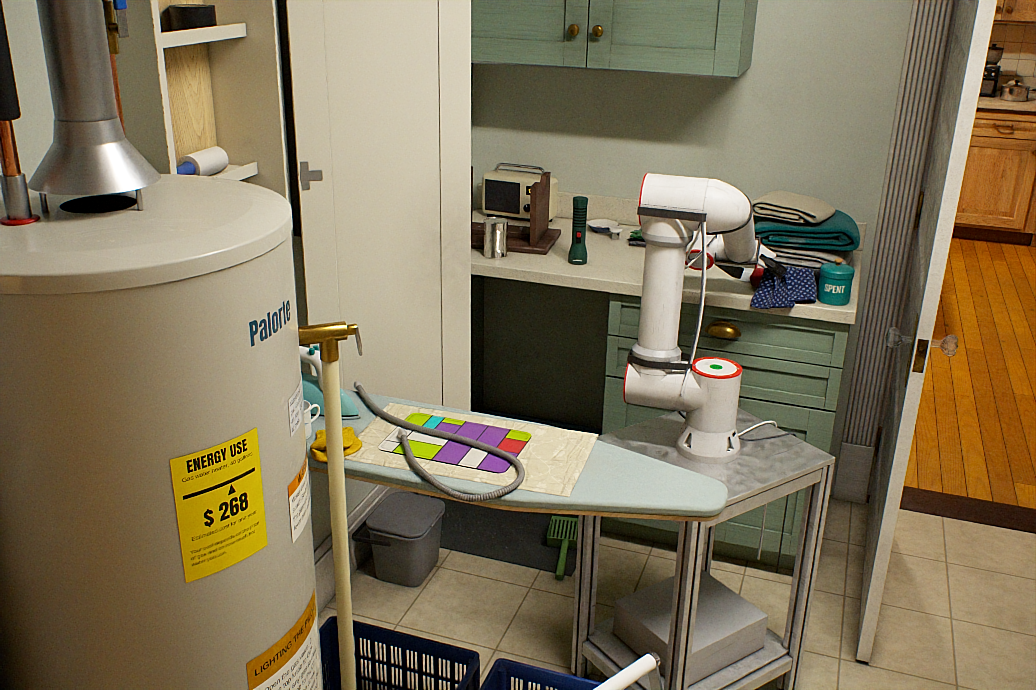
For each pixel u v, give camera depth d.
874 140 3.068
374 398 2.158
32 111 1.642
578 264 2.983
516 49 3.023
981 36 2.080
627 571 3.086
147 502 1.276
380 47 2.034
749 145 3.199
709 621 2.474
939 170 2.479
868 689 2.619
